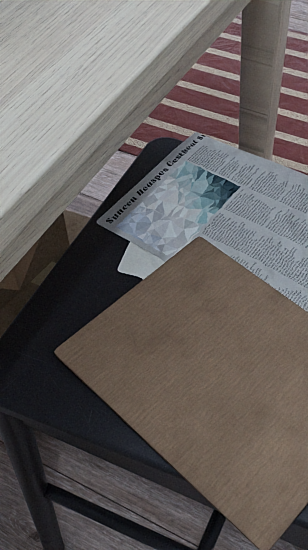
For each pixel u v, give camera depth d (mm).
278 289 771
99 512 845
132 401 673
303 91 1785
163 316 742
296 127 1684
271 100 1042
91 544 1019
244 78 1024
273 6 923
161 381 688
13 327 736
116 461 700
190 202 864
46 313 749
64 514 1049
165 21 623
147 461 636
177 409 667
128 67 572
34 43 597
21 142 506
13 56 583
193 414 663
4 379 693
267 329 731
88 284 777
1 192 470
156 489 1075
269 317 741
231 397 676
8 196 467
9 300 1023
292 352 712
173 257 799
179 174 901
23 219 481
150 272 788
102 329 731
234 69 1853
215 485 616
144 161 920
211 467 627
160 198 869
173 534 1029
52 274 787
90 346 716
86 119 525
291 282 778
